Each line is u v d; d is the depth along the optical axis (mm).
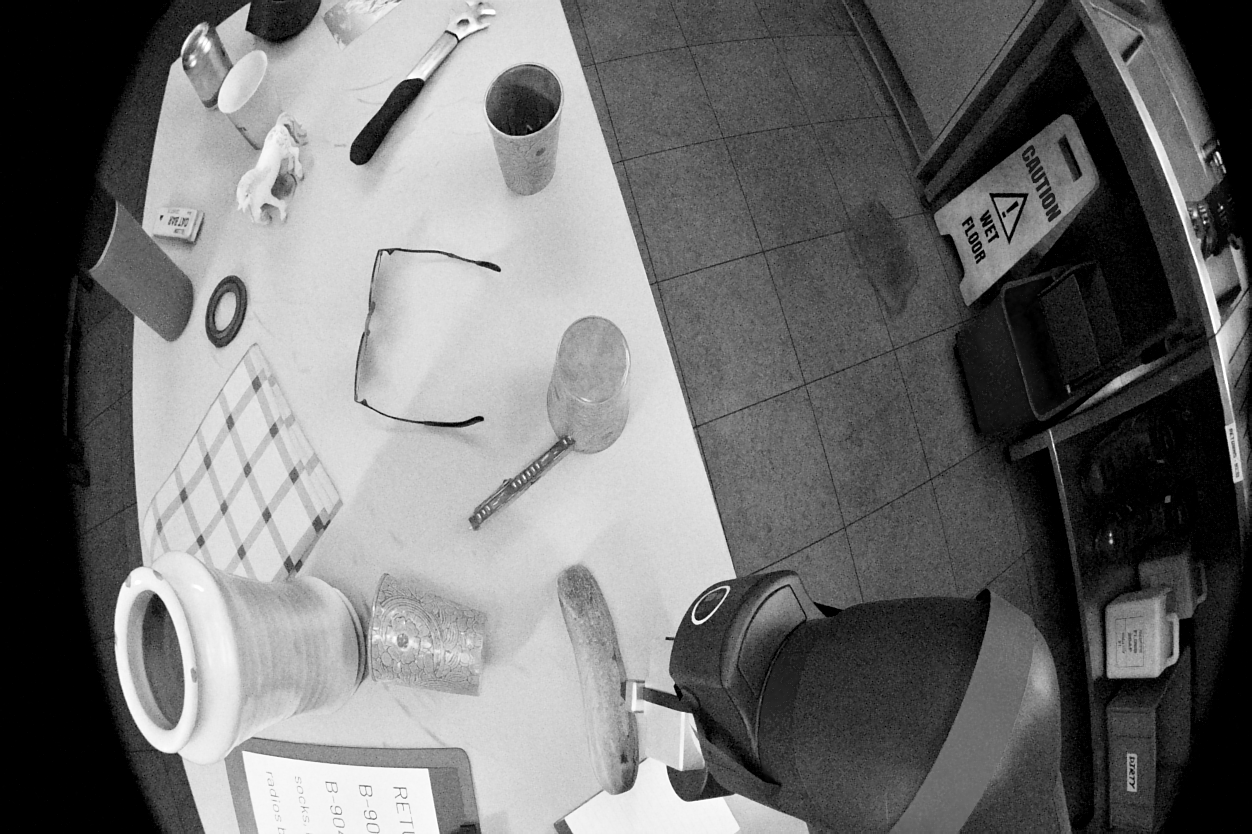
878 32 1595
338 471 485
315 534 462
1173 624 888
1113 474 1133
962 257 1487
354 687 435
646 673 493
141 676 190
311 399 493
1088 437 1247
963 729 144
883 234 1510
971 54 1174
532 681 477
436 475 500
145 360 459
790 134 1532
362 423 498
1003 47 1053
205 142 526
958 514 1377
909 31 1379
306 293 513
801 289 1431
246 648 245
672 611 508
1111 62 715
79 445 973
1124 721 1009
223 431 462
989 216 1362
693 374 1343
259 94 467
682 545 521
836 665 201
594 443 502
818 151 1535
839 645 208
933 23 1269
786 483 1323
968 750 141
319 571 463
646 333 556
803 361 1391
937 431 1414
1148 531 1060
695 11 1588
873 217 1517
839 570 1300
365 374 507
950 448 1411
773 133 1523
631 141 1449
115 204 305
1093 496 1213
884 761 163
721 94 1526
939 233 1552
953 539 1360
